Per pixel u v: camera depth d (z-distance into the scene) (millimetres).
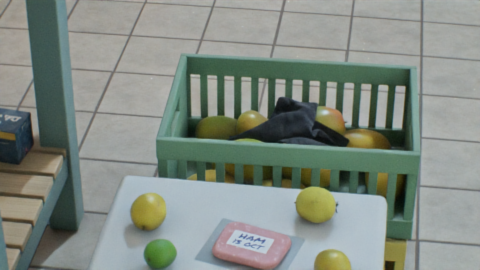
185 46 3250
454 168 2769
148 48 3240
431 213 2624
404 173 2133
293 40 3280
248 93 3045
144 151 2824
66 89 2382
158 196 1999
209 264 1931
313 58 3197
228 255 1928
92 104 2999
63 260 2483
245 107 2989
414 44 3266
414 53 3224
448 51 3235
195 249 1963
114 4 3460
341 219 2032
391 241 2221
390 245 2221
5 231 2212
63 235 2554
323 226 2016
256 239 1960
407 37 3299
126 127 2911
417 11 3431
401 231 2206
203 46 3250
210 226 2015
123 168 2765
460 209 2636
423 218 2609
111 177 2735
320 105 2438
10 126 2368
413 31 3329
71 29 3333
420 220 2603
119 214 2042
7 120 2387
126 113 2965
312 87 3071
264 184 2252
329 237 1991
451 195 2680
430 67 3161
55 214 2547
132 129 2903
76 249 2514
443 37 3301
